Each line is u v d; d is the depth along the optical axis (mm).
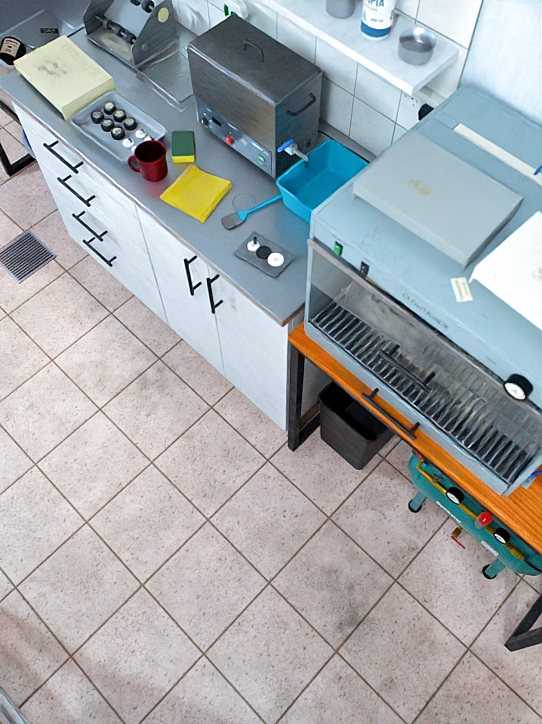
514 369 1182
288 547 2265
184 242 1810
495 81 1496
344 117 1935
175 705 2041
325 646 2119
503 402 1621
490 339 1192
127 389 2546
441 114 1460
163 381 2562
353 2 1526
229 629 2143
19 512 2324
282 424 2338
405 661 2097
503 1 1359
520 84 1455
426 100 1634
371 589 2200
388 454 2423
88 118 2017
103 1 2155
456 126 1439
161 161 1846
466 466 1543
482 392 1634
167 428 2471
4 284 2776
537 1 1308
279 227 1821
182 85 2088
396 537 2280
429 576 2219
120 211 2109
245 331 1994
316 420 2452
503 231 1307
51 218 2941
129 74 2112
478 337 1197
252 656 2105
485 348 1204
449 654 2107
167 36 2144
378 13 1451
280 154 1820
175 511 2324
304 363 1865
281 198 1870
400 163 1325
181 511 2324
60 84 2019
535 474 1535
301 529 2293
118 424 2479
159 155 1906
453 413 1608
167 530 2293
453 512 2083
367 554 2255
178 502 2339
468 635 2133
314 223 1351
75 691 2060
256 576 2220
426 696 2051
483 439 1576
